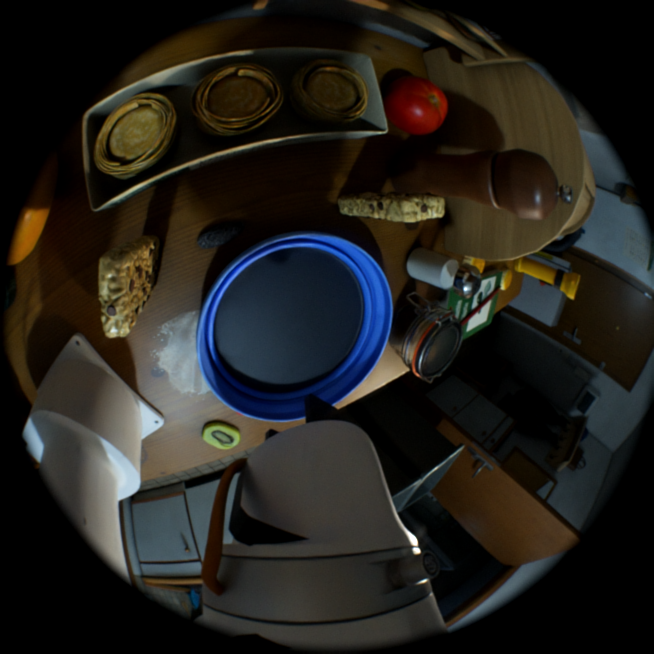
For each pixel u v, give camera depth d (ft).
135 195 0.363
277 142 0.430
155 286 0.459
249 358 0.700
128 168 0.275
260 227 0.571
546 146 0.341
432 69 0.475
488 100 0.405
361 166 0.614
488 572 4.481
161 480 3.988
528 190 0.321
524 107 0.316
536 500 2.105
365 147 0.589
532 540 1.918
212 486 4.217
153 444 0.653
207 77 0.252
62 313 0.348
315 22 0.281
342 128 0.529
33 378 0.294
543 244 0.516
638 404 2.186
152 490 3.907
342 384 0.867
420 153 0.569
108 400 0.413
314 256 0.667
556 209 0.422
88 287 0.384
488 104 0.417
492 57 0.237
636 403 2.292
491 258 0.729
